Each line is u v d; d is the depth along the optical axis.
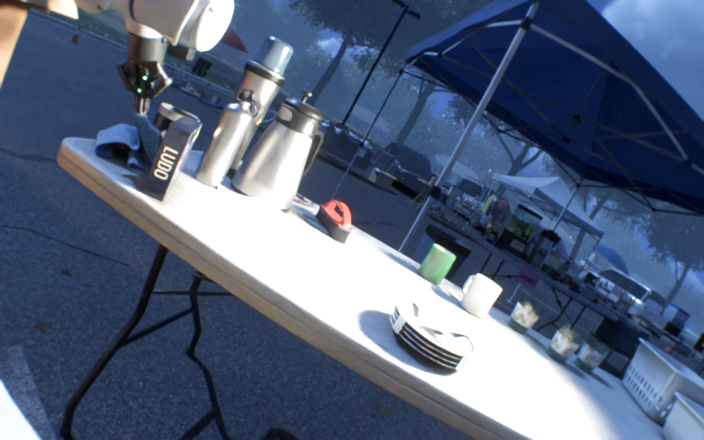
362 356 0.602
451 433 1.850
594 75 3.958
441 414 0.584
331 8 23.343
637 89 2.106
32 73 3.991
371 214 6.868
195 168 1.022
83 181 0.692
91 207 2.082
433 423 1.867
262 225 0.878
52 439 0.834
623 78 2.094
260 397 1.465
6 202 1.620
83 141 0.759
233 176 1.152
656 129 3.578
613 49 2.010
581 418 0.723
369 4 23.917
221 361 1.544
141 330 1.043
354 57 30.947
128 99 5.492
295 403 1.536
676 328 4.719
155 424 1.088
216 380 1.425
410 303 0.748
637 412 0.944
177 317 1.202
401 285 0.993
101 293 1.498
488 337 0.944
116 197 0.677
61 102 3.578
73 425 0.913
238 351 1.665
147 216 0.663
